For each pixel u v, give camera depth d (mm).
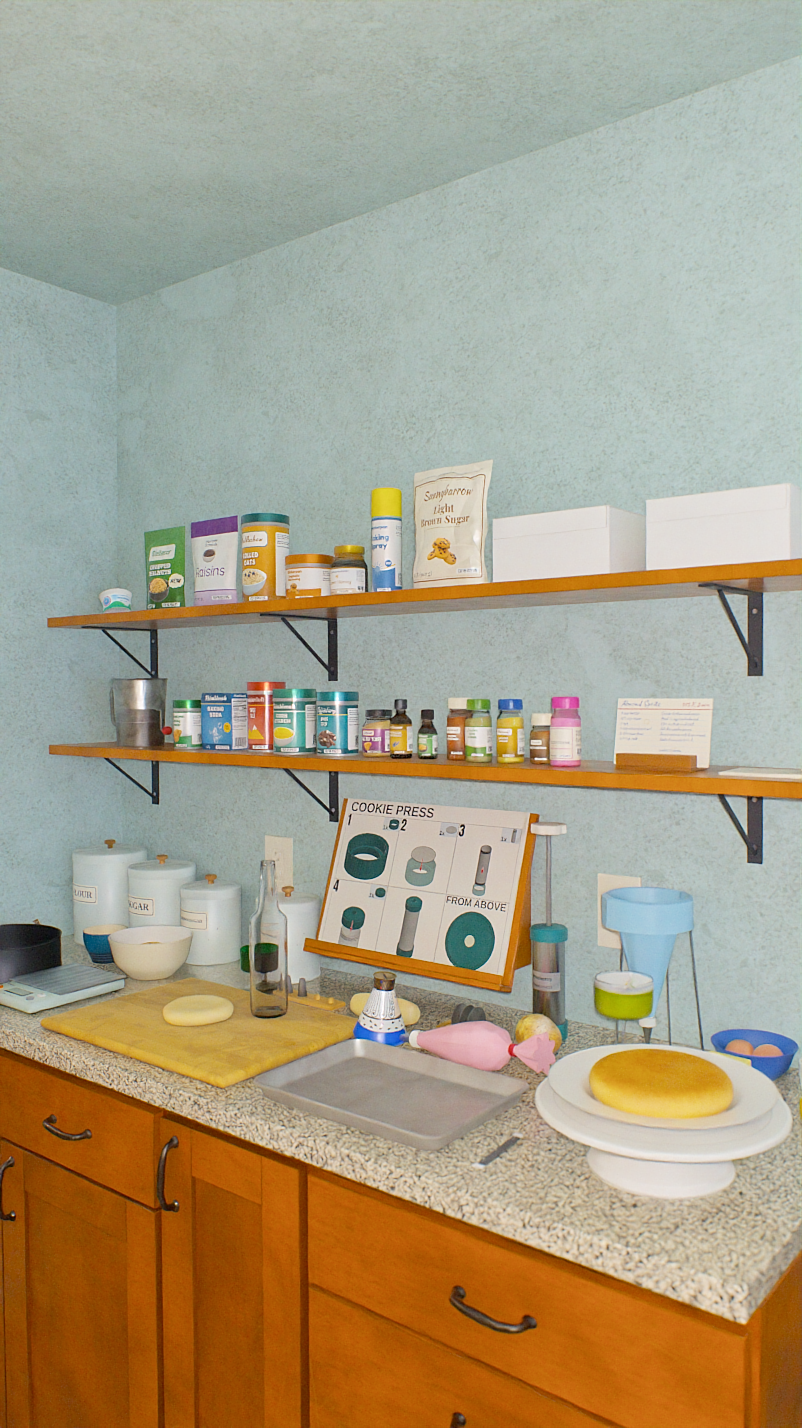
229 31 1509
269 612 1982
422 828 1988
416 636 2041
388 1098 1492
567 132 1792
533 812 1886
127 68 1597
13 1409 1850
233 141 1816
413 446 2036
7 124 1753
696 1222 1140
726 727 1664
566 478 1831
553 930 1729
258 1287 1465
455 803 1992
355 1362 1345
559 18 1483
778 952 1620
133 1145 1619
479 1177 1250
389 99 1688
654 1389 1088
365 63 1589
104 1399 1695
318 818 2210
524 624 1890
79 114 1725
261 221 2130
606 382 1780
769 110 1600
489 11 1467
